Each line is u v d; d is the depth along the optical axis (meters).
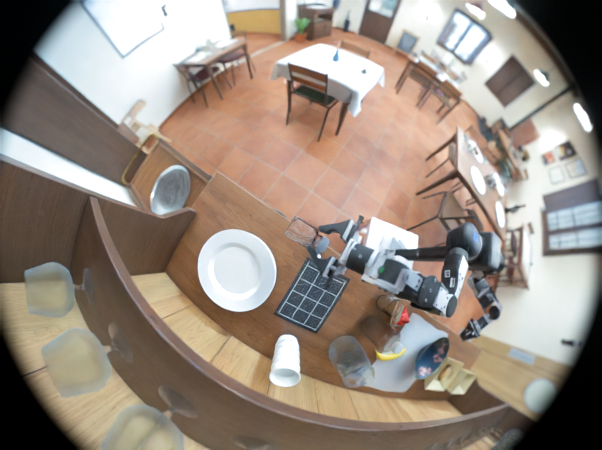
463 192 1.615
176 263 0.549
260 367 0.410
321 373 0.475
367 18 1.867
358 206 1.546
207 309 0.521
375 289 0.541
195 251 0.560
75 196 0.109
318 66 0.990
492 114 1.645
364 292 0.540
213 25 0.986
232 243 0.508
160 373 0.099
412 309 0.521
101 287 0.116
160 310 0.346
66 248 0.103
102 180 0.544
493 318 0.249
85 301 0.105
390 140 1.703
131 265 0.336
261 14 1.741
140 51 0.580
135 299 0.121
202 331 0.414
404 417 0.252
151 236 0.393
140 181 0.786
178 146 1.679
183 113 1.799
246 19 1.940
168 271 0.542
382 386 0.443
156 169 0.799
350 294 0.539
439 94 1.427
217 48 1.149
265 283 0.484
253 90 1.842
